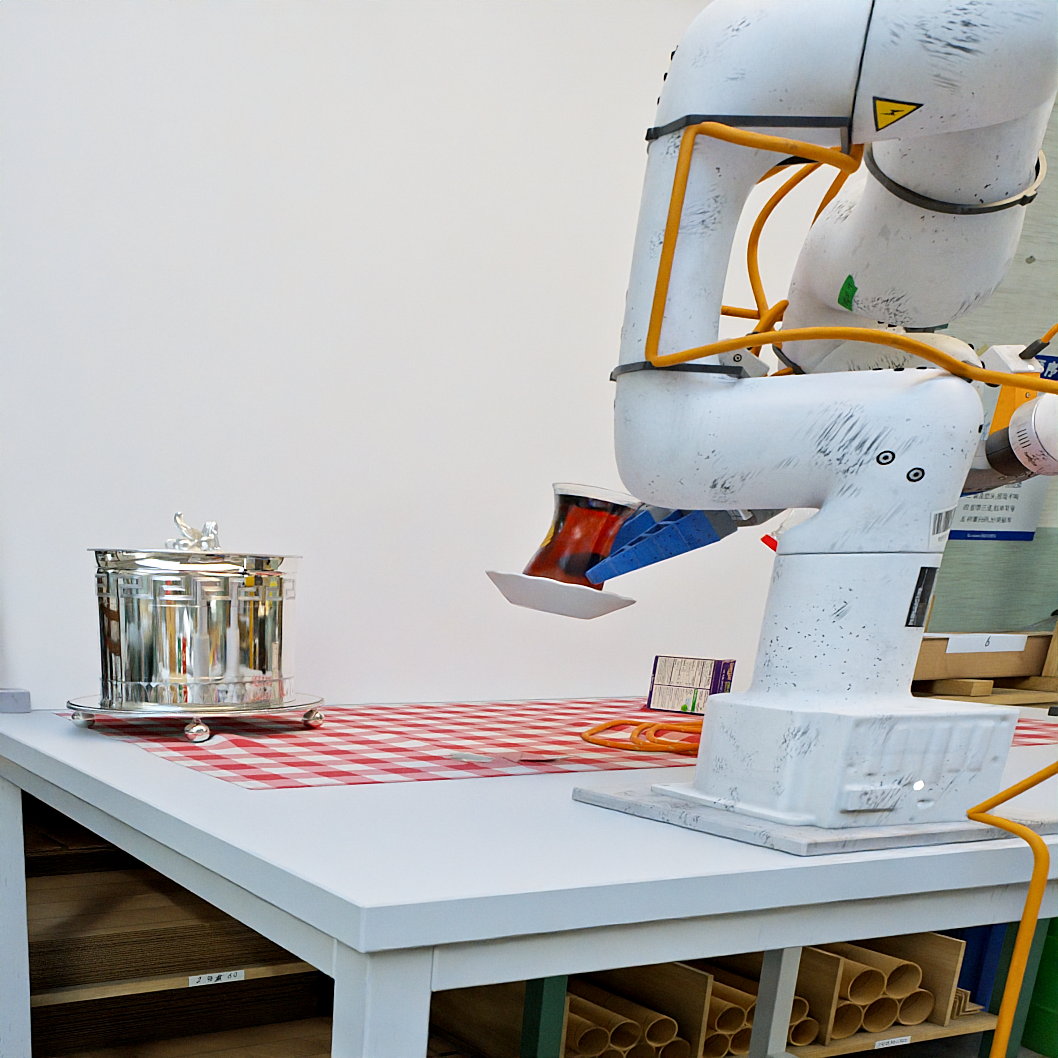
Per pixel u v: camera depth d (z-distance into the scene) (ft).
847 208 2.612
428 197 4.206
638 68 4.366
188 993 6.321
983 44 2.029
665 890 2.005
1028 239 8.580
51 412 3.927
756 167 2.232
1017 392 3.672
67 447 3.976
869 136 2.190
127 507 4.104
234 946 5.104
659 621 5.119
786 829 2.248
